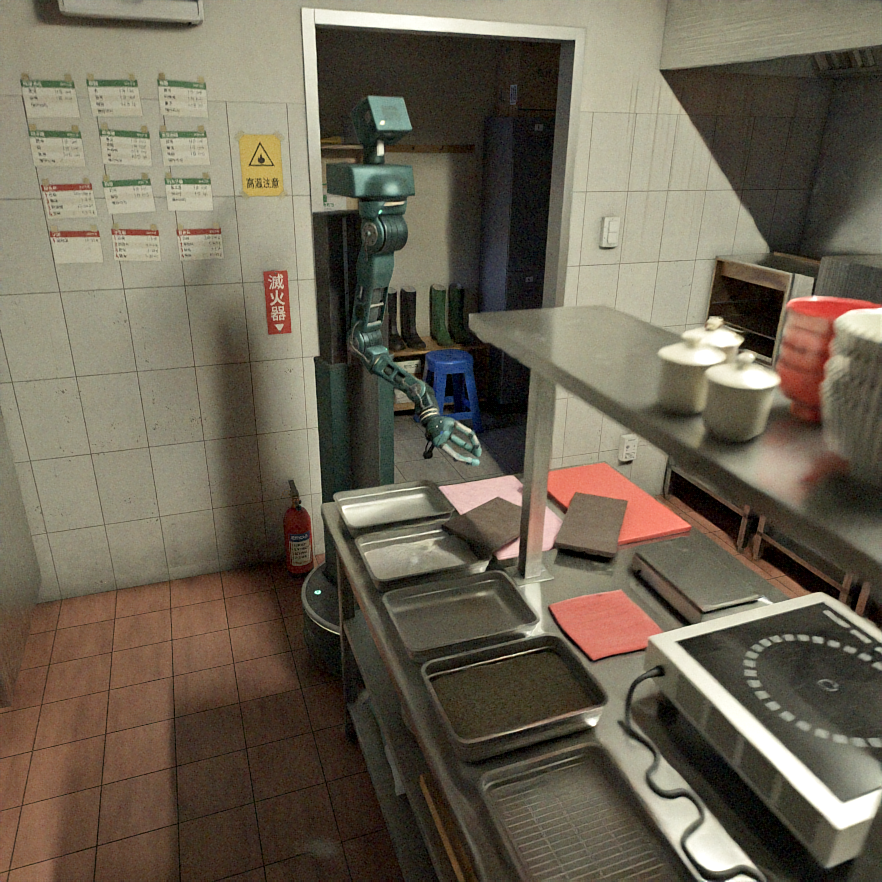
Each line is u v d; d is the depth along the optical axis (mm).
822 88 3168
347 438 2331
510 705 1196
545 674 1272
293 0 2352
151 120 2340
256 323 2700
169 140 2377
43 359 2494
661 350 907
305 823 1942
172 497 2840
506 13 2595
